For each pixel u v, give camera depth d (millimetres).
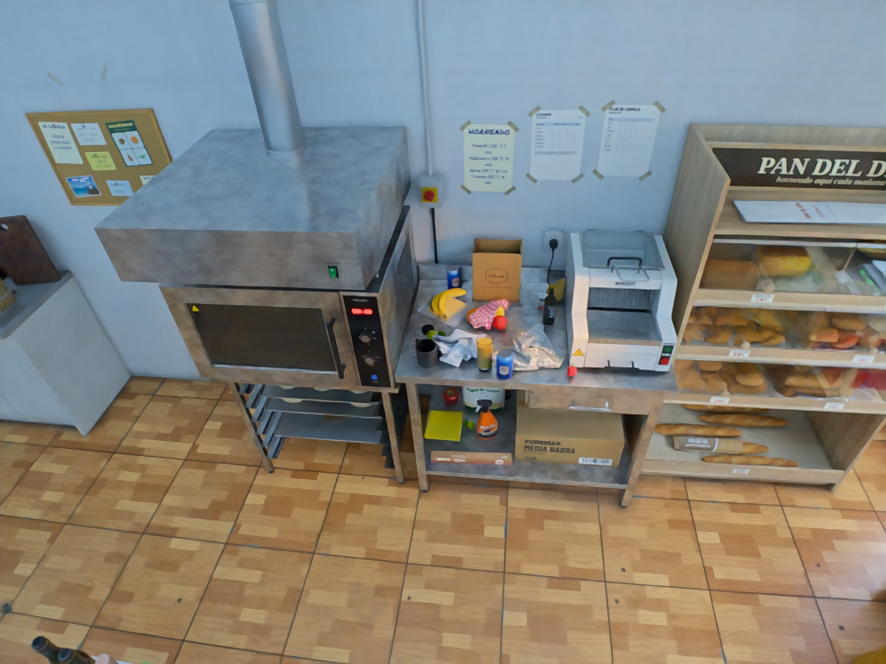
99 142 2427
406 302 2392
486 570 2441
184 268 1739
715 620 2222
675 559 2431
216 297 2009
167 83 2223
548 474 2583
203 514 2720
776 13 1799
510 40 1966
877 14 1756
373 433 2770
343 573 2458
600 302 2217
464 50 2008
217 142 2185
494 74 2051
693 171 2010
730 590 2310
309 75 2137
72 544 2614
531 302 2480
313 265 1668
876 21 1770
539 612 2287
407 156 2272
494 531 2584
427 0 1914
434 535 2583
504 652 2173
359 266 1649
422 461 2585
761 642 2142
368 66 2088
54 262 2958
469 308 2467
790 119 2015
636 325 2098
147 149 2424
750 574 2357
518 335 2310
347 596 2377
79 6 2057
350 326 2019
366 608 2333
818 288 2015
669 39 1897
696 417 2928
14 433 3184
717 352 2152
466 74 2064
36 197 2684
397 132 2165
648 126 2102
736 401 2314
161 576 2476
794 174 1948
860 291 1990
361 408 2640
